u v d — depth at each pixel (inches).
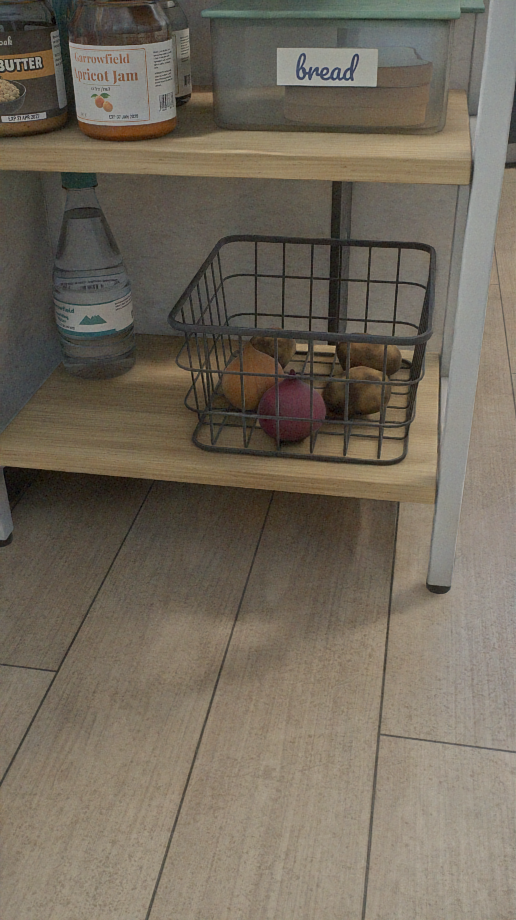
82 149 24.77
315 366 35.75
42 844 22.60
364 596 30.49
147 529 33.93
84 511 35.00
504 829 22.78
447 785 23.93
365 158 23.52
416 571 31.58
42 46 25.08
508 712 26.05
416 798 23.60
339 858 22.15
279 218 35.70
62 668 27.81
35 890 21.55
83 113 25.18
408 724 25.72
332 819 23.10
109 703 26.56
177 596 30.62
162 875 21.83
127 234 37.21
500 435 39.50
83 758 24.86
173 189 35.87
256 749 25.04
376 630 29.06
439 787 23.88
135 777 24.30
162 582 31.27
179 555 32.55
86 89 24.68
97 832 22.87
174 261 37.45
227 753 24.94
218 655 28.19
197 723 25.87
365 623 29.35
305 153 23.78
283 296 35.70
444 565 29.89
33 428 31.82
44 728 25.79
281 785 24.01
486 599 30.27
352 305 42.96
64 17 27.64
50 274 38.40
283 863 22.06
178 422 32.04
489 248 24.22
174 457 30.02
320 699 26.58
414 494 28.58
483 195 23.54
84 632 29.17
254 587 30.97
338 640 28.69
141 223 36.85
